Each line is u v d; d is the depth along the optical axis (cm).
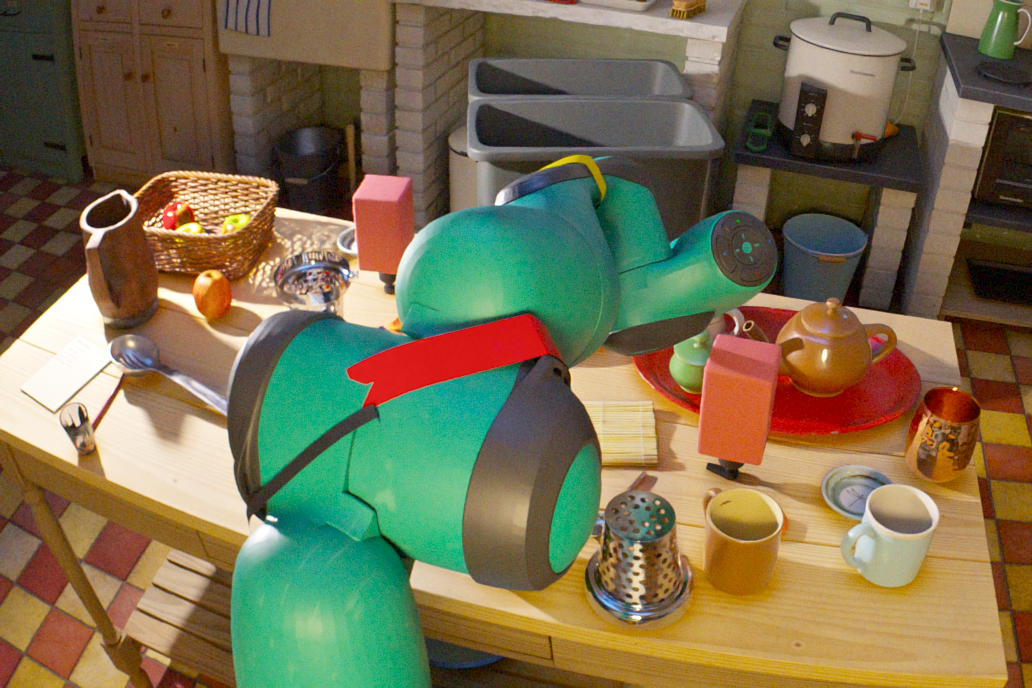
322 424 35.6
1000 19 278.3
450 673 130.1
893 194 279.6
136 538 141.8
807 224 296.9
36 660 102.7
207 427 89.1
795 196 329.5
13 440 73.4
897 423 123.8
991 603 97.0
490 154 152.3
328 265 110.4
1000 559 208.2
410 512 35.6
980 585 99.3
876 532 93.4
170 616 115.6
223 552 84.5
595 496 40.6
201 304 103.6
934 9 293.3
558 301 47.2
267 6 229.5
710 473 107.6
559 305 47.3
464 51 278.0
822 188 327.9
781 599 92.2
